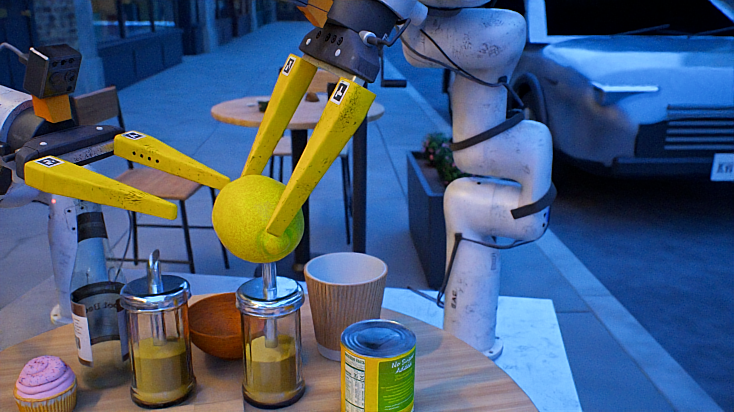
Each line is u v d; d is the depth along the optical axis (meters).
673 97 3.539
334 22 0.525
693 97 3.545
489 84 0.947
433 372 0.780
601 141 3.609
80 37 6.774
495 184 1.071
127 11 9.795
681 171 3.605
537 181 1.002
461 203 1.072
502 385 0.755
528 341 1.203
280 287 0.699
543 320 1.282
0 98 0.621
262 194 0.535
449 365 0.795
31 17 5.579
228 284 1.430
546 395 1.039
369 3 0.510
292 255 3.017
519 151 0.993
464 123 1.013
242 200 0.532
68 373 0.695
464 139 1.024
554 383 1.072
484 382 0.760
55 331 0.867
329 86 2.612
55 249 1.211
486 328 1.134
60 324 1.240
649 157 3.598
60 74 0.597
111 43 8.110
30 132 0.605
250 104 2.685
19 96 0.627
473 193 1.069
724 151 3.612
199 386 0.747
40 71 0.583
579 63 3.894
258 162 0.600
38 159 0.569
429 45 0.920
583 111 3.666
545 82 4.116
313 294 0.778
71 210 1.182
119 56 8.305
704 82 3.591
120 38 8.597
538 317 1.294
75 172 0.560
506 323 1.269
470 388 0.748
